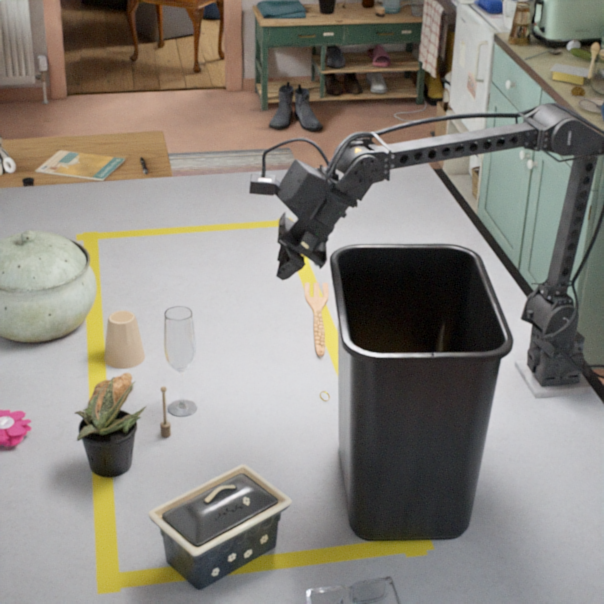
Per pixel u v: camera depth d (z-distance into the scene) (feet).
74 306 7.782
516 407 7.331
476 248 9.259
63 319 7.755
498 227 15.240
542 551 6.156
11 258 7.696
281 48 20.978
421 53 18.122
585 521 6.373
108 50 23.264
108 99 20.749
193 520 5.769
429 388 5.624
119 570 5.983
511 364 7.770
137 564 6.026
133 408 7.257
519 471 6.759
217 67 22.401
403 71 21.581
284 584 5.916
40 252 7.748
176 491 6.555
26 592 5.826
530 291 8.676
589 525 6.344
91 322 8.160
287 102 19.812
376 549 6.156
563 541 6.227
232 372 7.634
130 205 9.858
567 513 6.432
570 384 7.481
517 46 14.297
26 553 6.079
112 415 6.564
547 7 14.106
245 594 5.848
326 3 19.819
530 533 6.282
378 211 9.830
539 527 6.326
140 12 23.902
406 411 5.697
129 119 19.888
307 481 6.653
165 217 9.662
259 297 8.510
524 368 7.640
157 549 6.130
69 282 7.708
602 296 12.707
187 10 21.488
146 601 5.791
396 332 6.715
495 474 6.732
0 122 19.703
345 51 21.200
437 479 5.955
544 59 13.863
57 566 5.998
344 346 5.568
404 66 20.467
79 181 11.515
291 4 20.222
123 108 20.355
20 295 7.602
